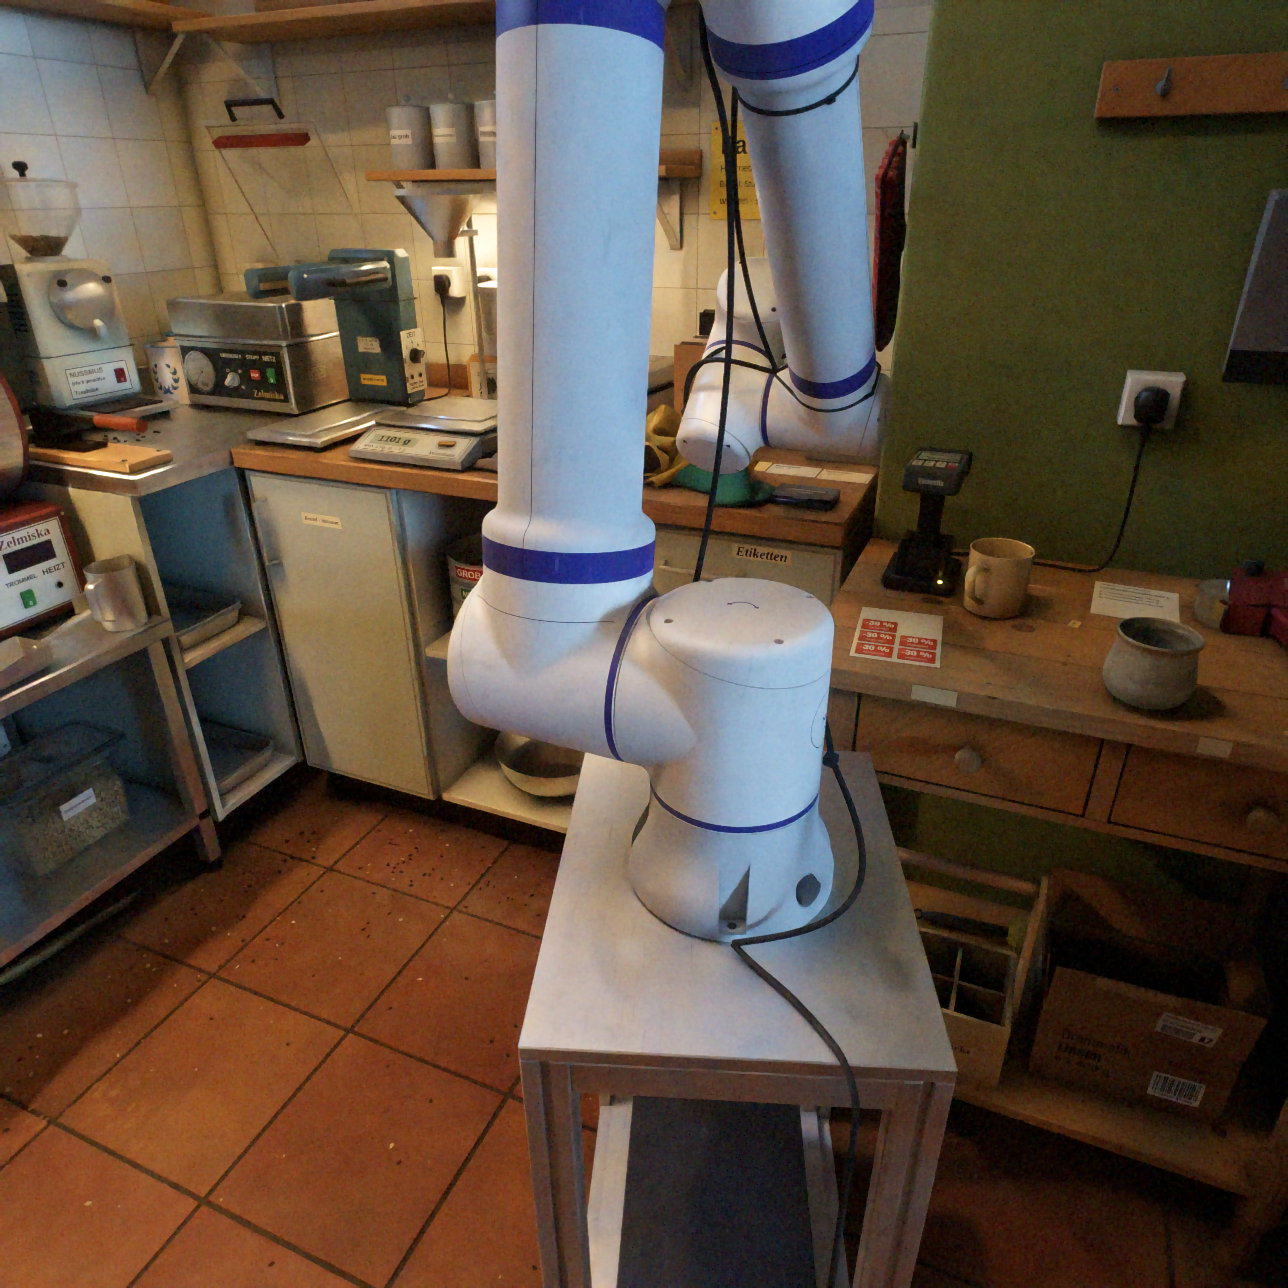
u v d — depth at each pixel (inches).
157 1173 54.82
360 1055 62.15
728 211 29.86
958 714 41.06
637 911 32.97
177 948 71.14
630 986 29.87
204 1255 50.53
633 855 33.75
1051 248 47.00
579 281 27.27
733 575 58.97
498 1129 57.16
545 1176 30.65
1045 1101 50.35
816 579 56.76
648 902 32.79
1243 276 44.31
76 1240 51.31
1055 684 40.13
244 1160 55.47
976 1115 57.73
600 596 30.31
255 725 86.75
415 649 73.84
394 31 79.25
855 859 35.42
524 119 26.20
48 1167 55.18
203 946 71.30
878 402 40.96
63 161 81.36
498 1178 54.32
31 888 68.02
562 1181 30.71
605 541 29.75
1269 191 42.58
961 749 41.74
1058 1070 51.20
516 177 26.88
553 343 27.88
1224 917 51.83
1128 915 53.84
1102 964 55.56
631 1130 46.48
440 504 72.86
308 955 70.36
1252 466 47.53
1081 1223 51.66
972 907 63.96
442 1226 51.82
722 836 30.46
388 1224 51.95
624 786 39.90
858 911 32.87
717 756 29.07
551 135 26.01
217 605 79.60
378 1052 62.35
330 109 85.09
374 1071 61.01
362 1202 53.09
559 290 27.35
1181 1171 47.19
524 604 30.38
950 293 49.75
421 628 73.38
